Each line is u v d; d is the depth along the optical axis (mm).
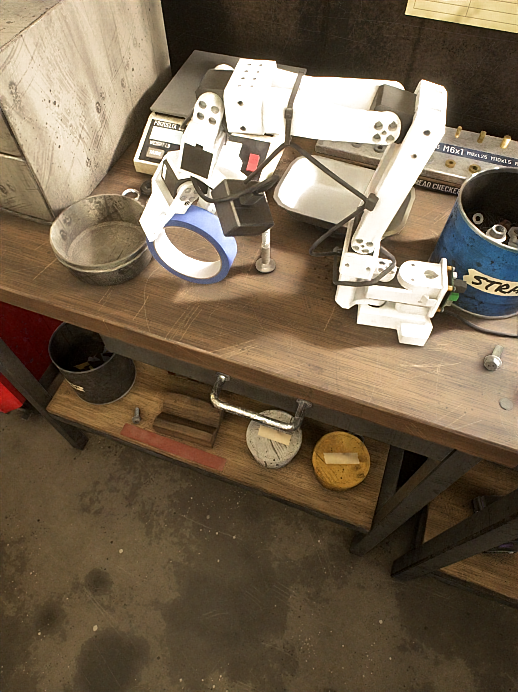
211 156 390
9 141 525
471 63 671
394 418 501
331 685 1103
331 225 596
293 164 636
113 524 1294
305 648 1142
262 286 581
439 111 339
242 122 364
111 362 1045
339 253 525
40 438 1425
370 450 1091
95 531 1285
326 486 1026
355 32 691
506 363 523
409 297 503
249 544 1266
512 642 1146
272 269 587
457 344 536
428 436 507
